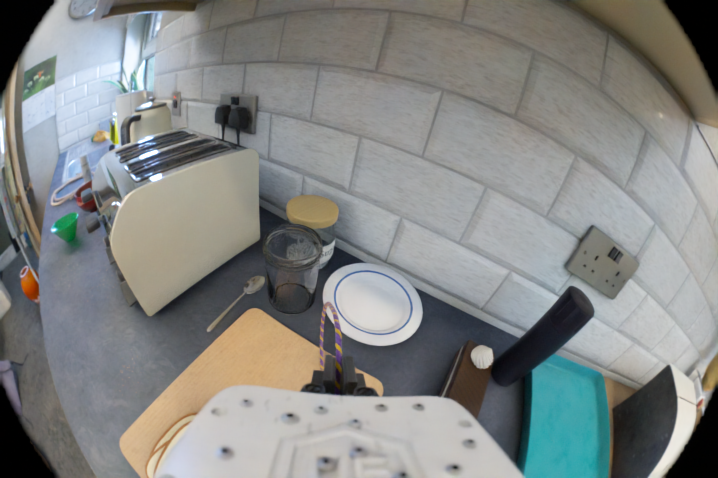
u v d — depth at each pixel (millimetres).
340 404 71
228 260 393
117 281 270
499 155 276
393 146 349
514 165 272
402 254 428
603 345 280
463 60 237
